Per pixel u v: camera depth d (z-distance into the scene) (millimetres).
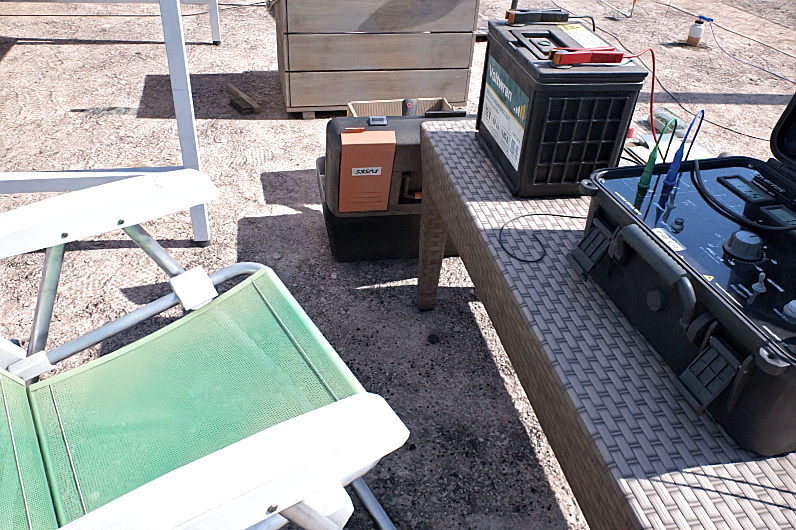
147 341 883
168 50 1390
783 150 923
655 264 698
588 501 711
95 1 2773
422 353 1420
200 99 2466
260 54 2913
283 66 2309
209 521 491
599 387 736
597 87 967
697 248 745
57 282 867
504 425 1270
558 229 1003
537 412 840
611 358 775
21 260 1603
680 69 3085
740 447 678
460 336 1472
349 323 1486
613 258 804
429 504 1119
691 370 684
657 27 3657
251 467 520
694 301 671
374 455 567
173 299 924
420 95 2412
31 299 1486
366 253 1663
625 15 3827
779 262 731
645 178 850
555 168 1047
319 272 1634
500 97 1112
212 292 916
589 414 702
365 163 1359
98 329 892
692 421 703
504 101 1094
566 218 1031
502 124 1112
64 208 816
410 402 1304
